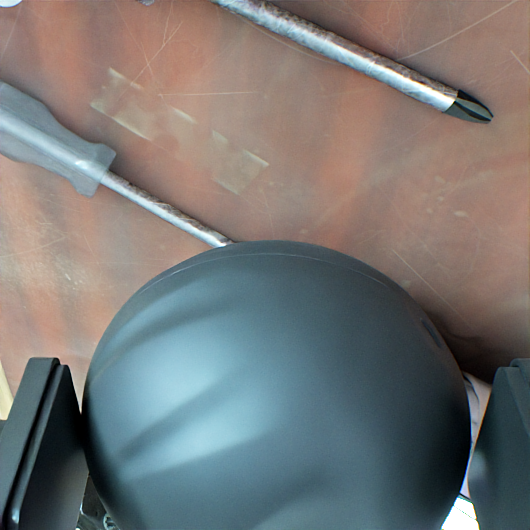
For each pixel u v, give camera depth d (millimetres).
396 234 236
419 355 104
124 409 114
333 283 108
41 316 412
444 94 187
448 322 254
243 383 102
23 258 372
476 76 184
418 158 211
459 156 204
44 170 307
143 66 237
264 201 255
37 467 111
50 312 403
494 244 220
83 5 230
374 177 224
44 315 409
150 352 112
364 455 98
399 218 231
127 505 117
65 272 362
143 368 112
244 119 232
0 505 103
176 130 251
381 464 99
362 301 106
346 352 100
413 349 104
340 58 191
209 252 130
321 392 99
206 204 272
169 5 214
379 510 100
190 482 105
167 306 116
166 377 108
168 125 251
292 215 253
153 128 256
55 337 424
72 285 368
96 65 247
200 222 281
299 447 98
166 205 272
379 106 204
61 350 433
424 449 101
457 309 248
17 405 119
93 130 272
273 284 108
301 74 209
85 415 128
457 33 179
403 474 100
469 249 226
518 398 99
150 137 260
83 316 387
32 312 414
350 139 218
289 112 221
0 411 574
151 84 241
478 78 184
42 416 118
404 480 100
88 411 126
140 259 320
